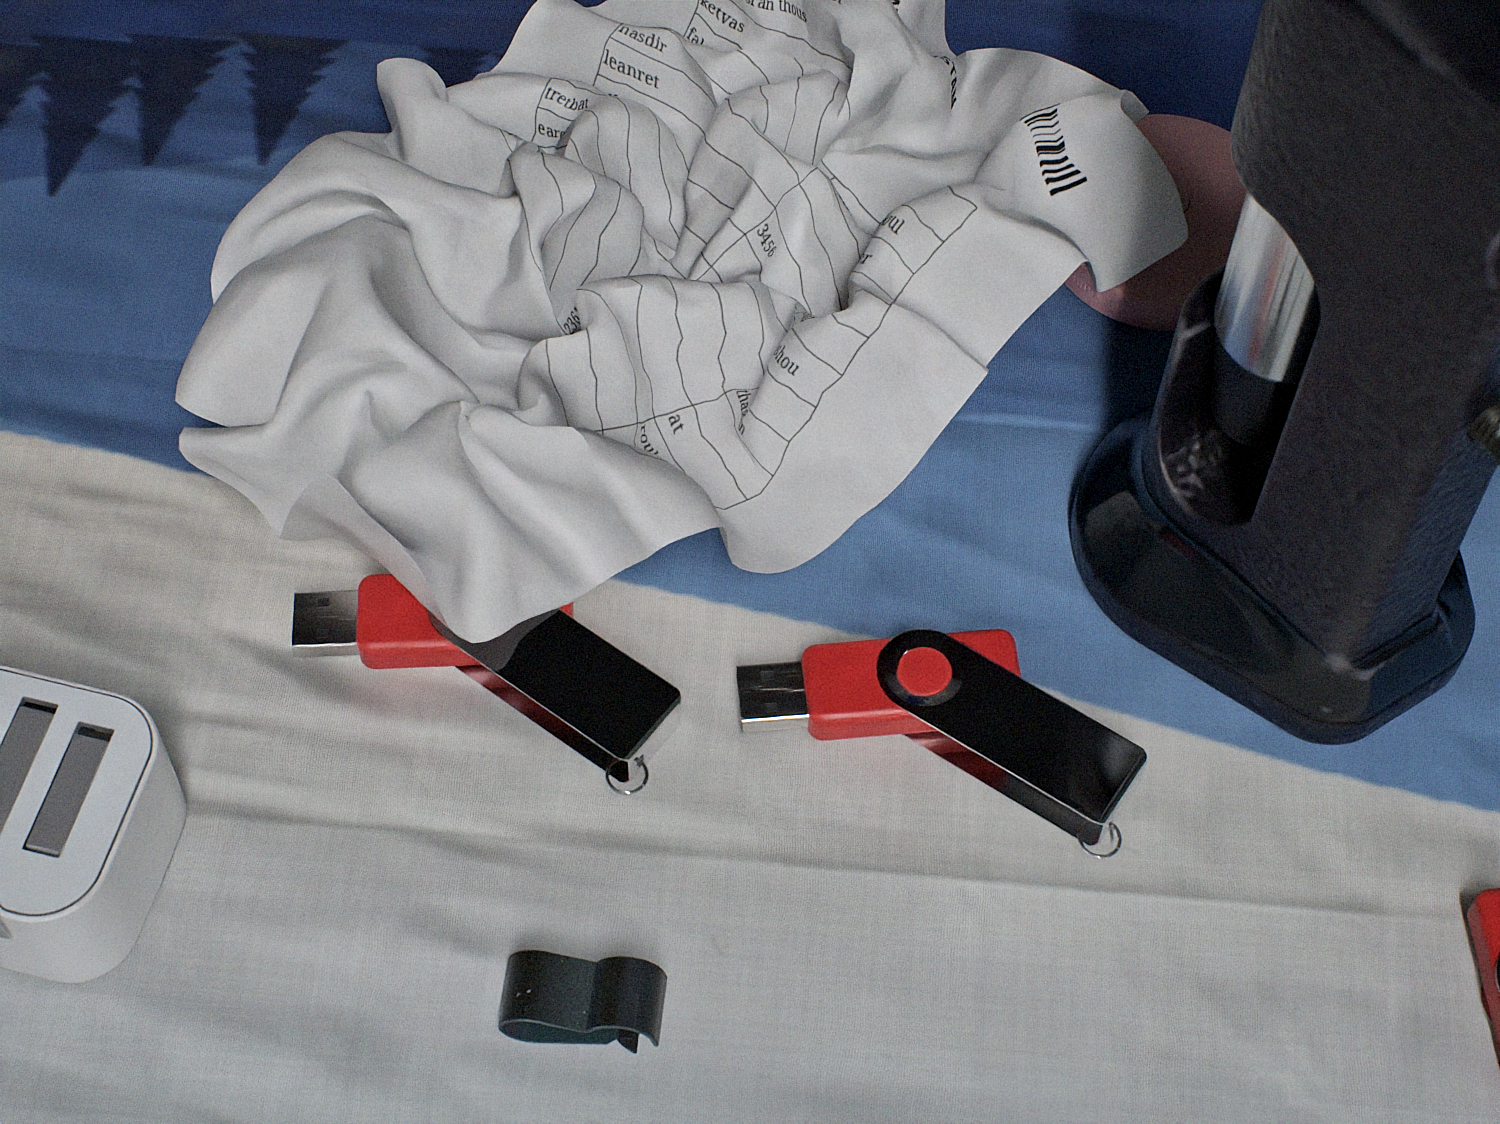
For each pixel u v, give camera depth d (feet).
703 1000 1.421
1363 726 1.493
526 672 1.491
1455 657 1.503
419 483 1.489
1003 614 1.557
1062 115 1.626
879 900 1.455
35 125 1.757
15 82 1.777
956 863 1.468
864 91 1.660
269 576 1.565
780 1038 1.410
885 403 1.571
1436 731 1.518
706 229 1.658
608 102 1.688
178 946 1.434
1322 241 1.229
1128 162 1.625
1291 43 1.162
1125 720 1.519
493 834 1.474
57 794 1.375
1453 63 1.093
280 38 1.802
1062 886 1.461
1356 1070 1.404
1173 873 1.466
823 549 1.548
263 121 1.761
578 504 1.526
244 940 1.437
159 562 1.569
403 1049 1.404
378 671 1.530
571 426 1.560
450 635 1.504
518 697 1.518
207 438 1.531
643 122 1.701
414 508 1.496
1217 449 1.492
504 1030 1.395
